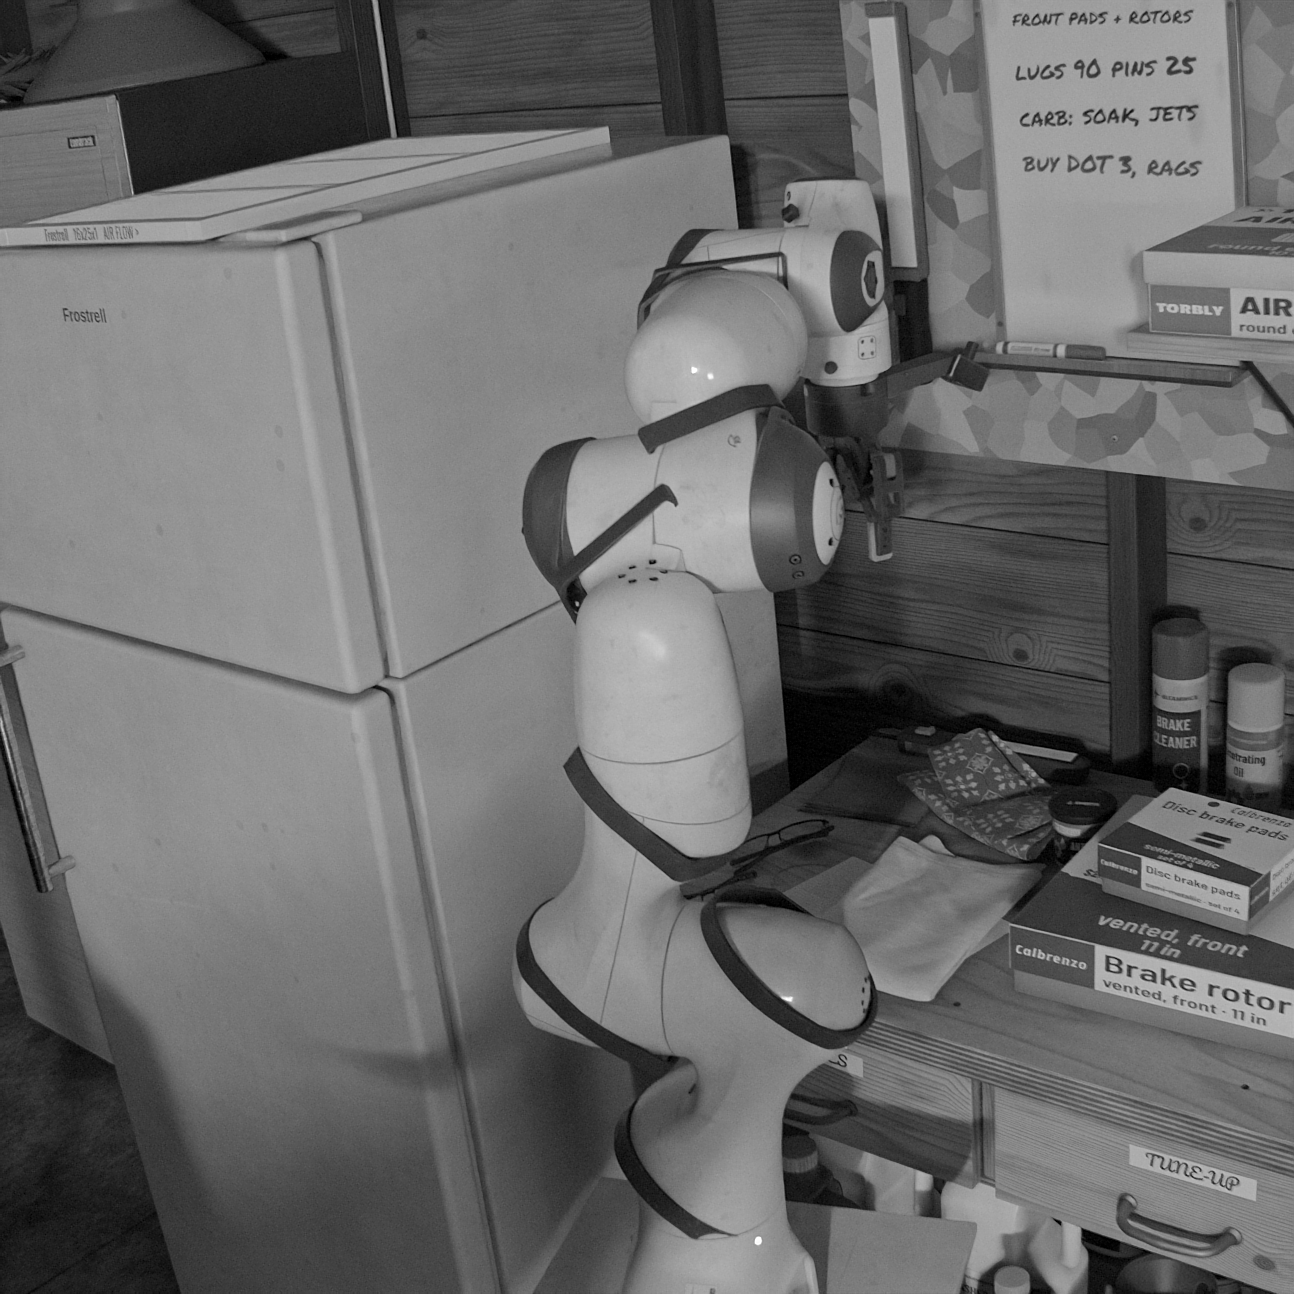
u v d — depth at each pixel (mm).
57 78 2520
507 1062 2054
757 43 2299
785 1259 1311
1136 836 1757
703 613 1143
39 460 2065
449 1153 2001
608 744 1156
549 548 1211
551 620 2006
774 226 2383
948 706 2455
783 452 1167
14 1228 2940
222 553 1872
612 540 1177
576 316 1967
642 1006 1219
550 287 1930
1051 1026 1704
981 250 2075
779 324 1266
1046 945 1725
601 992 1227
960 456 2310
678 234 2078
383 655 1843
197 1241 2515
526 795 2015
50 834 3170
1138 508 2070
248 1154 2303
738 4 2297
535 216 1898
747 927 1216
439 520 1856
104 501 1996
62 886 3209
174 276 1772
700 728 1146
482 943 1994
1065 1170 1688
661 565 1168
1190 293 1616
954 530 2354
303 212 1855
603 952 1215
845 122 2254
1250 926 1658
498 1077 2046
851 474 1641
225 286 1722
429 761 1893
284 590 1819
